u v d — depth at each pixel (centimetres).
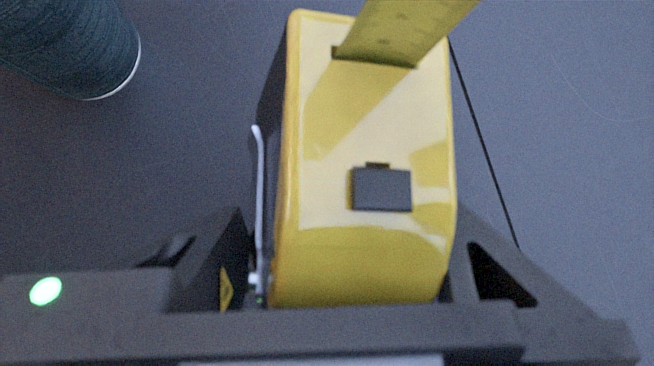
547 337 9.7
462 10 9.0
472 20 31.5
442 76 11.2
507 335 7.2
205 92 29.6
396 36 10.2
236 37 30.0
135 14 29.5
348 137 10.3
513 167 31.2
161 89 29.4
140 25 29.5
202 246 10.8
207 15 29.9
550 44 31.9
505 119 31.3
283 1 30.4
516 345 7.1
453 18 9.3
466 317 7.4
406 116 10.8
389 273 10.6
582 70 32.0
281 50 11.4
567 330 9.7
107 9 23.4
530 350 9.5
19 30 18.6
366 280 10.5
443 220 10.6
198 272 9.8
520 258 11.0
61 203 28.5
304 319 7.7
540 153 31.4
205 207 29.3
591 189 31.6
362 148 10.3
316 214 9.9
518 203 31.1
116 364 7.7
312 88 10.3
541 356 9.4
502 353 7.3
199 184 29.3
